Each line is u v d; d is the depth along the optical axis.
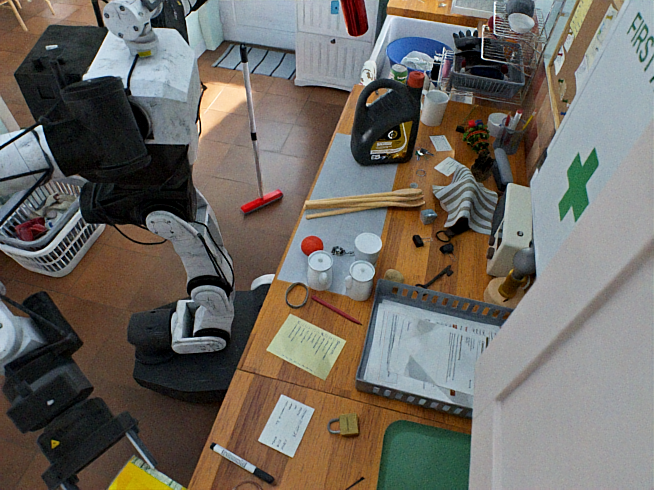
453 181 1.266
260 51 3.652
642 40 0.482
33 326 0.575
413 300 1.020
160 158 0.885
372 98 1.586
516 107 1.587
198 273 1.325
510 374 0.407
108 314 2.012
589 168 0.557
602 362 0.268
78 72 0.750
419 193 1.269
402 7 2.126
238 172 2.672
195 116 0.926
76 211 2.210
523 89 1.614
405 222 1.196
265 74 3.414
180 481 1.579
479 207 1.187
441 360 0.932
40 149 0.639
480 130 1.363
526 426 0.361
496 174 1.328
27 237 2.035
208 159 2.741
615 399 0.245
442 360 0.932
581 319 0.302
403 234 1.167
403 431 0.839
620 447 0.230
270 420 0.840
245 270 2.202
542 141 1.244
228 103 3.147
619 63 0.532
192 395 1.659
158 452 1.640
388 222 1.193
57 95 0.772
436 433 0.835
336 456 0.807
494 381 0.450
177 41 0.878
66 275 2.141
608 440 0.243
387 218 1.203
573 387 0.298
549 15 1.370
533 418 0.351
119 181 0.942
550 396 0.330
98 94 0.639
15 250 1.894
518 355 0.397
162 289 2.111
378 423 0.849
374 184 1.288
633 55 0.498
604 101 0.554
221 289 1.352
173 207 1.085
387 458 0.806
